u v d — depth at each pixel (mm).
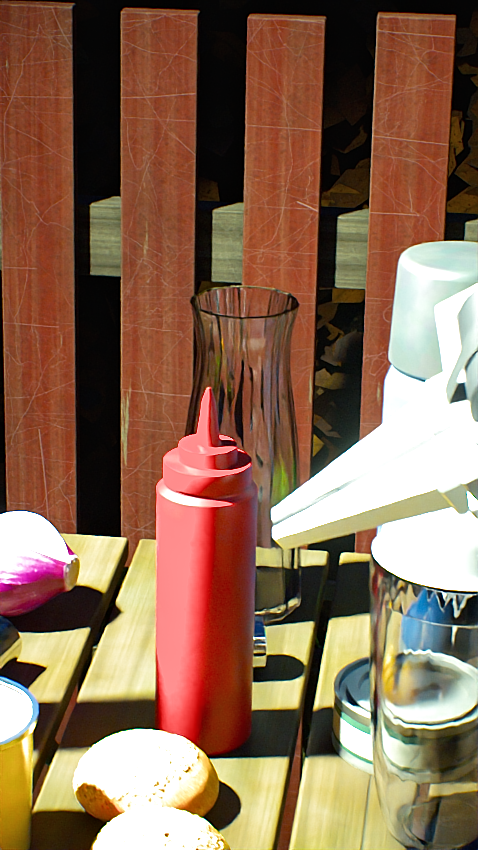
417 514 833
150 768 1112
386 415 1227
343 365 2894
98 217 1994
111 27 2604
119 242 2000
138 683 1272
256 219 1955
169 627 1170
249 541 1158
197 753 1136
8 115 1948
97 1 2536
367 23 2479
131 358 2016
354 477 855
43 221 1979
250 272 1973
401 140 1914
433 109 1901
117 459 2981
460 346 819
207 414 1142
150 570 1424
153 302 1994
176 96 1923
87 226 1998
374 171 1927
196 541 1144
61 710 1250
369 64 2642
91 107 2555
